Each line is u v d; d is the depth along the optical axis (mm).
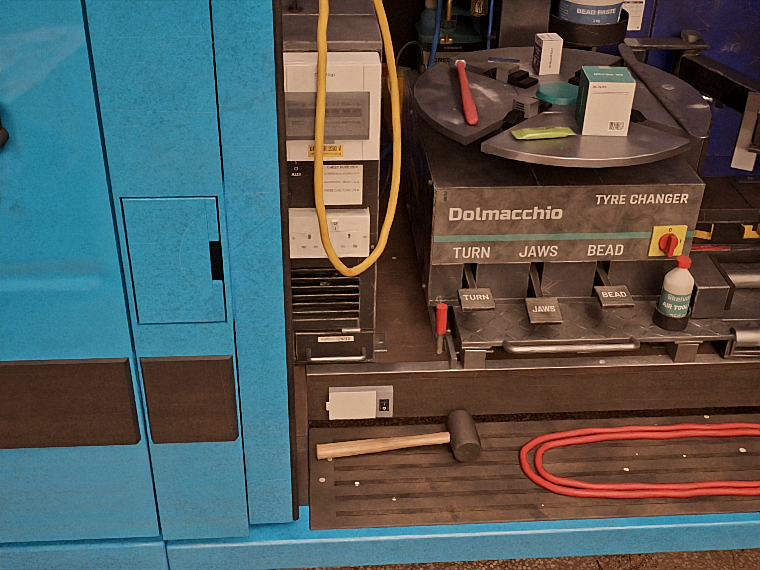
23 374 1473
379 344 2006
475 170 1928
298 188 1720
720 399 2041
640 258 1985
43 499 1633
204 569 1763
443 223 1904
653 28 2451
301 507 1813
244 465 1800
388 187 2619
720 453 1956
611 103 1756
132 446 1584
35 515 1652
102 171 1311
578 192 1889
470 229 1917
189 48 1229
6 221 1342
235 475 1636
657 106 1919
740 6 2436
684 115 1855
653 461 1935
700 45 2361
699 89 2350
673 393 2021
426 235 2002
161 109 1269
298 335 1892
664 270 2006
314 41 1574
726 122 2611
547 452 1950
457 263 1959
